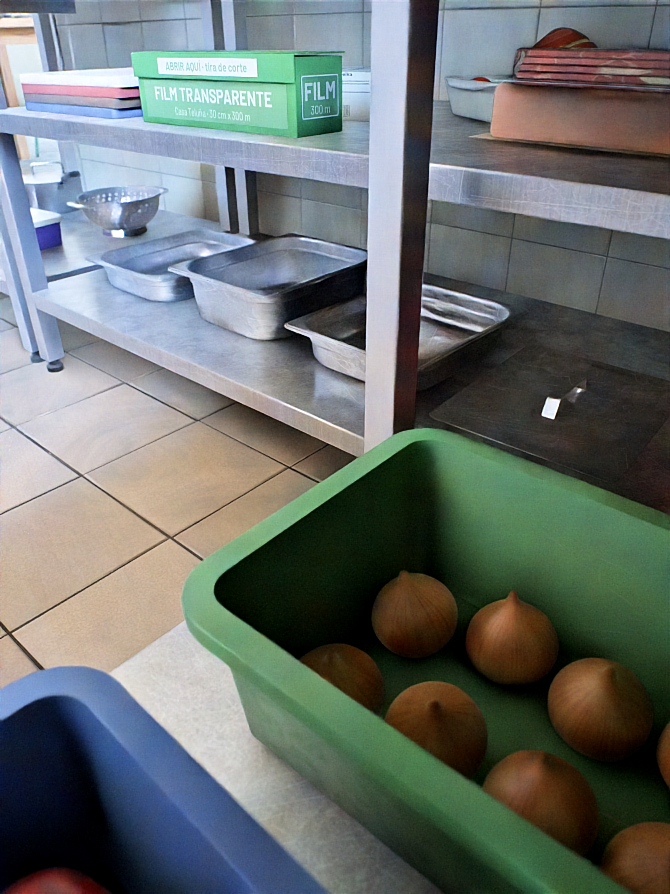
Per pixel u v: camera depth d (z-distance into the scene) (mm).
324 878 419
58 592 908
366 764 335
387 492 575
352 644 578
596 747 459
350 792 424
